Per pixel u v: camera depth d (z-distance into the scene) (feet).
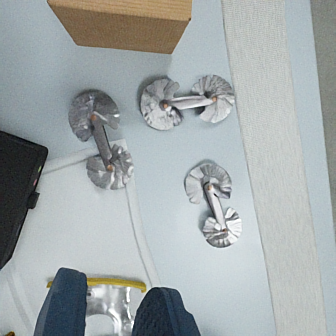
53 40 0.959
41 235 1.047
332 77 4.119
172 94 0.991
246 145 1.113
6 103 0.966
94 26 0.758
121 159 1.034
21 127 0.984
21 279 1.060
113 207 1.071
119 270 1.112
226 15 1.028
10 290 1.060
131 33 0.797
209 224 1.093
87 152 1.027
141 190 1.080
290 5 1.059
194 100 1.006
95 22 0.727
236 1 1.026
